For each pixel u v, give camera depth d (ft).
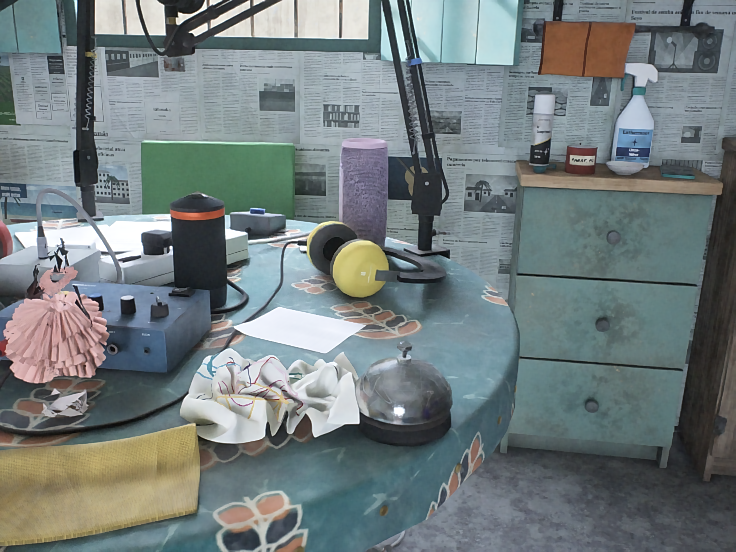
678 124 6.114
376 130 6.499
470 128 6.373
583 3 5.949
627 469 6.290
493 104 6.289
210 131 6.727
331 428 1.937
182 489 1.672
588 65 5.854
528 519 5.585
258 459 1.831
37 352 1.905
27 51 6.526
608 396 6.139
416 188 3.634
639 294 5.843
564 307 5.966
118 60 6.658
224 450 1.867
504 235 6.611
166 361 2.249
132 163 6.935
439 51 5.703
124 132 6.855
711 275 6.245
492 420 2.213
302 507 1.654
